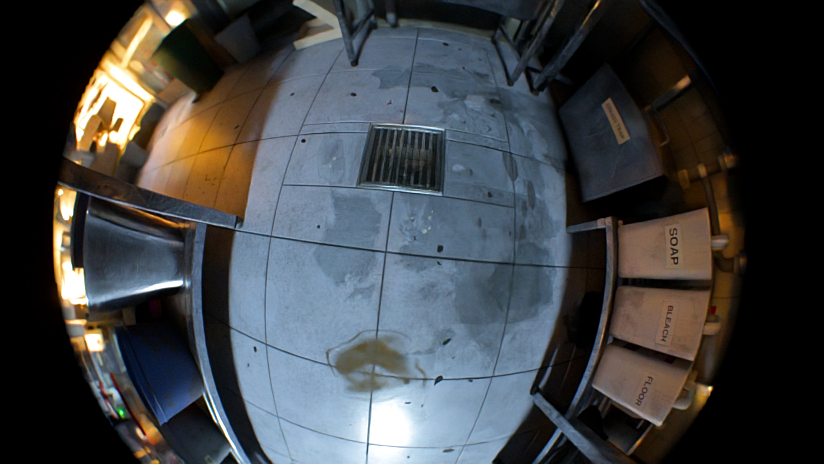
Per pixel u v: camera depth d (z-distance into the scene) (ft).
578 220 1.349
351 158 1.434
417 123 1.475
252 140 1.503
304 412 1.130
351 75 1.590
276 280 1.308
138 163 1.496
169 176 1.520
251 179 1.434
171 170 1.535
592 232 1.331
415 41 1.696
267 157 1.461
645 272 0.512
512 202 1.369
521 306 1.257
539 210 1.359
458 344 1.234
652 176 0.494
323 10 1.203
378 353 1.228
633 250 0.633
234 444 0.578
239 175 1.446
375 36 1.733
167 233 0.676
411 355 1.228
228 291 1.292
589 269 1.282
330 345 1.240
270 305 1.280
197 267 0.869
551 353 1.186
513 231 1.338
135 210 0.406
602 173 1.014
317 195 1.396
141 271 0.400
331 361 1.220
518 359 1.193
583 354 1.156
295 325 1.260
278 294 1.293
